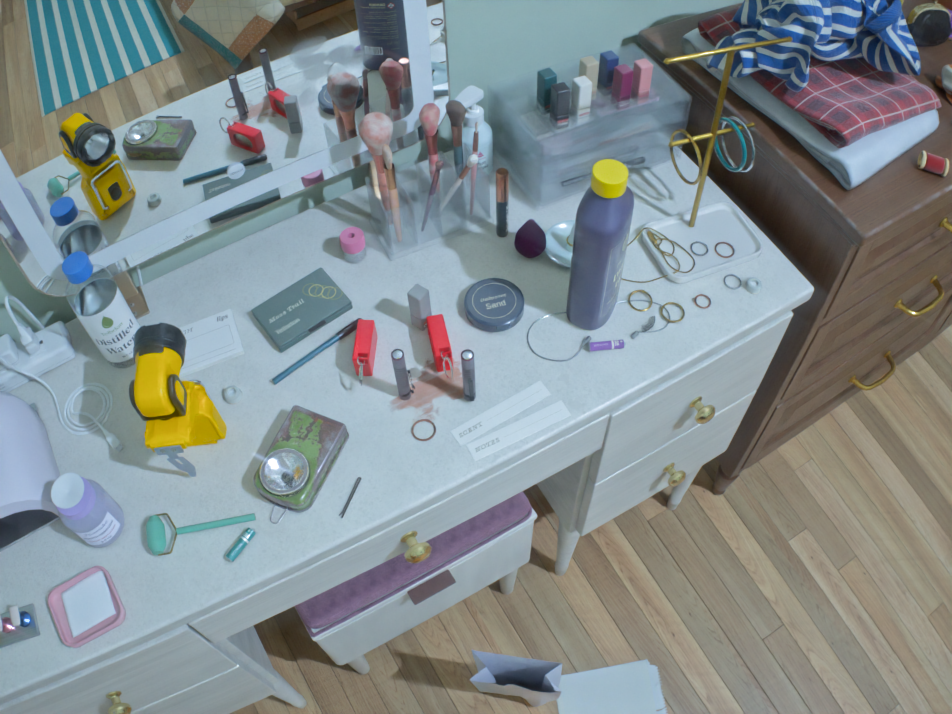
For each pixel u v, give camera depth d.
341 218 1.085
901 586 1.486
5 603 0.795
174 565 0.824
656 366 0.937
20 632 0.772
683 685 1.421
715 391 1.077
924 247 1.116
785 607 1.490
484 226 1.066
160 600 0.801
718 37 1.032
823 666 1.412
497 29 1.045
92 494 0.789
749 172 1.073
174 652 0.853
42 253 0.860
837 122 0.903
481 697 1.434
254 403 0.932
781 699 1.385
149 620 0.789
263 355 0.969
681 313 0.977
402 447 0.894
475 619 1.521
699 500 1.633
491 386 0.932
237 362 0.965
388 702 1.434
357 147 1.002
